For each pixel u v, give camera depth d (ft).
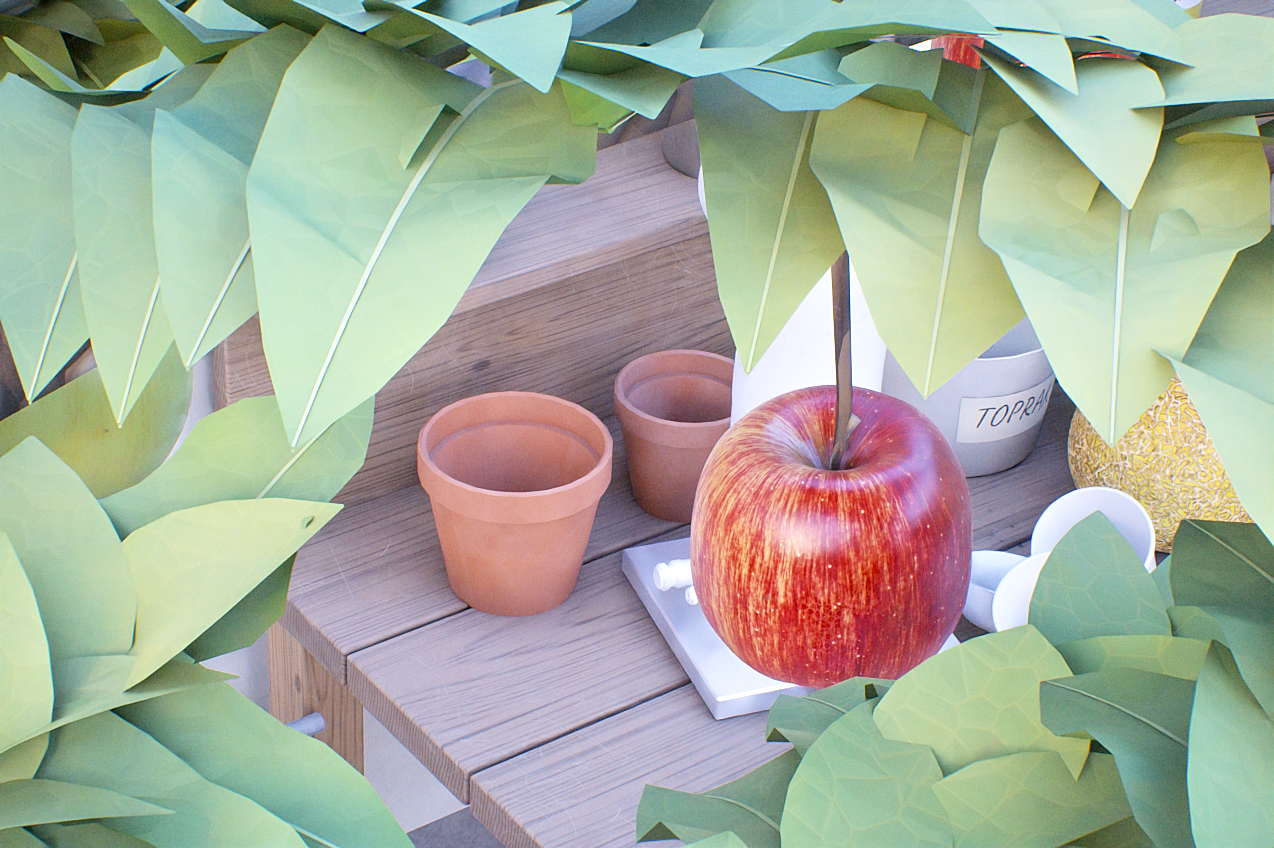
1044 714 1.573
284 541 1.756
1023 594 5.904
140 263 1.553
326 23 1.518
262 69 1.577
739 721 5.997
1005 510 6.713
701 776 5.839
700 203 6.426
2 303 1.614
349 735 6.675
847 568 1.998
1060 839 1.566
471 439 6.381
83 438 2.357
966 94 1.700
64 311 1.610
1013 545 6.612
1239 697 1.470
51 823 1.682
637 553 6.404
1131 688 1.606
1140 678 1.611
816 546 1.996
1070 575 1.827
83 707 1.706
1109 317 1.518
